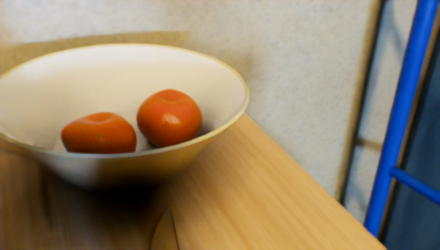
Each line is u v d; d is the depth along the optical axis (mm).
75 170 323
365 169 834
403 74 587
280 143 716
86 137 351
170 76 480
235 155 428
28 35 490
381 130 802
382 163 653
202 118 441
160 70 484
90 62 476
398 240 970
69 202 360
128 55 488
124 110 479
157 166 330
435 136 875
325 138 753
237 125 480
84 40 517
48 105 436
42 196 365
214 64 457
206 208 359
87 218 344
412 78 583
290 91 676
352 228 345
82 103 463
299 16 621
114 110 477
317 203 370
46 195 367
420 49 564
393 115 616
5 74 409
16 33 484
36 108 422
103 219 344
